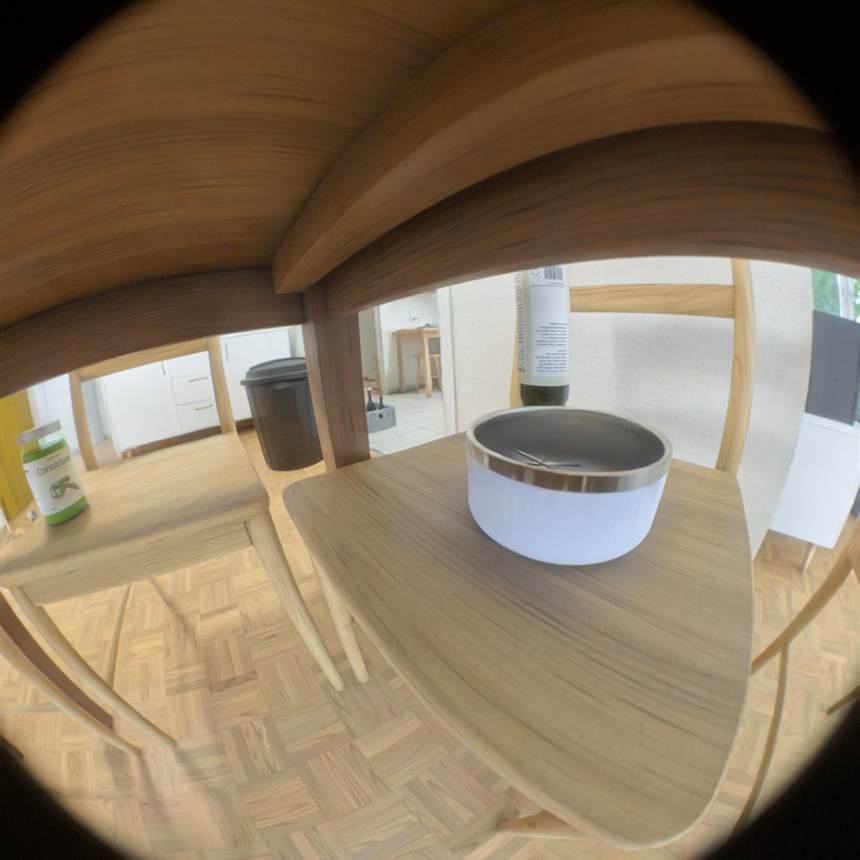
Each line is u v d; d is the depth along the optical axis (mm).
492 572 174
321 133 98
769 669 171
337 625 376
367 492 293
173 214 129
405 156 85
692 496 207
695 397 399
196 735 258
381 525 236
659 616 110
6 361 113
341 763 276
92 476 350
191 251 201
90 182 53
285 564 329
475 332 823
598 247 97
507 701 91
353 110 84
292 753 280
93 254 118
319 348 351
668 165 56
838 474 220
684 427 428
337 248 188
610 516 143
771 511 277
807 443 318
